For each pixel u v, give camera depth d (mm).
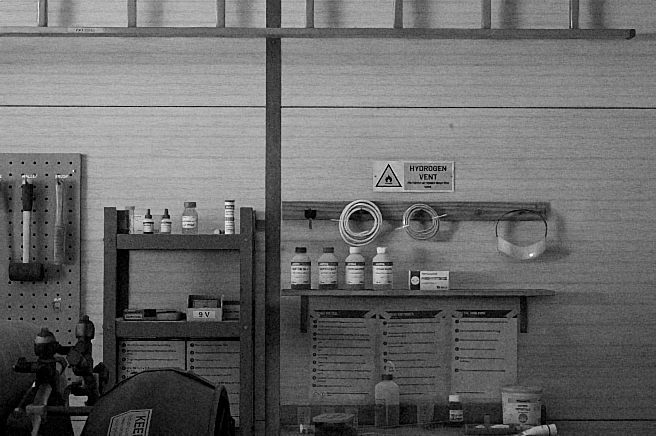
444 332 4204
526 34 4140
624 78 4239
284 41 4223
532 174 4226
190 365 4180
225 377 4181
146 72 4213
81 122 4205
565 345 4213
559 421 4205
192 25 4220
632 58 4242
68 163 4180
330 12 4229
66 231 4174
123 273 4191
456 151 4223
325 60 4224
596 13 4244
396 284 4208
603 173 4230
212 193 4206
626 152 4233
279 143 4211
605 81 4238
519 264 4217
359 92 4223
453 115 4226
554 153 4229
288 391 4193
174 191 4204
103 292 3902
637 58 4242
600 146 4232
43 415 1696
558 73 4236
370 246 4210
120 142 4205
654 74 4242
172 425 1724
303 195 4211
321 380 4193
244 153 4211
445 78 4229
